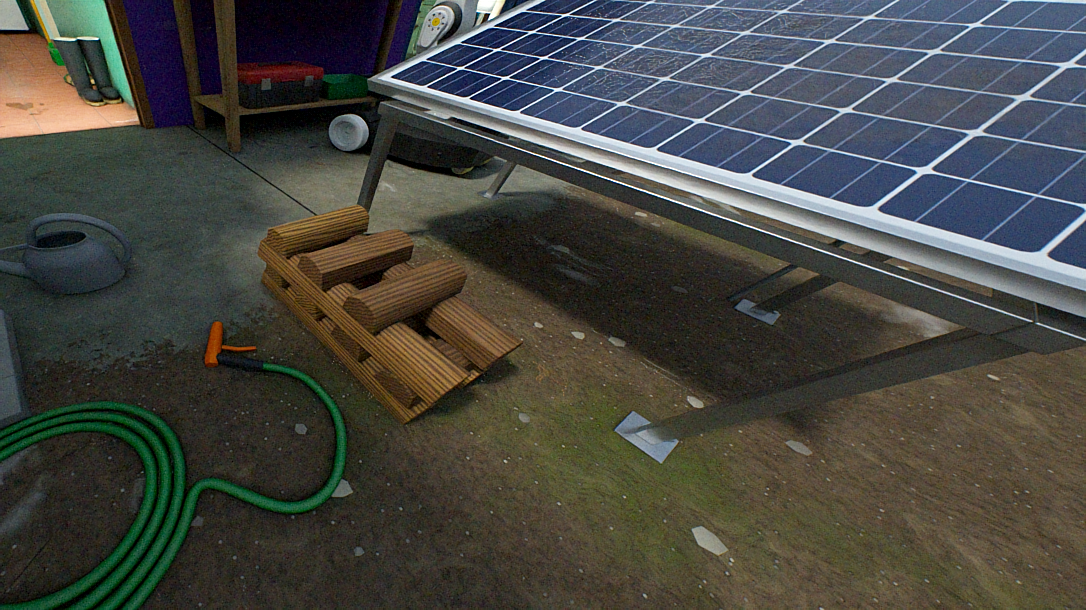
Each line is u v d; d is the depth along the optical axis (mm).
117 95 2086
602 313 936
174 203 1244
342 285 698
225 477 575
